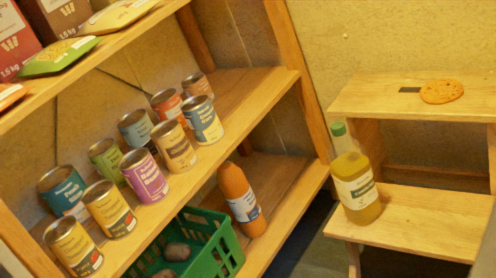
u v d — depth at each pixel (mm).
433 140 1260
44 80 790
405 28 1101
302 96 1362
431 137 1258
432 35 1071
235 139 1110
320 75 1346
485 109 888
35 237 1064
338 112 1090
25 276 549
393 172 1269
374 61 1212
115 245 925
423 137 1274
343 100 1119
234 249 1214
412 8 1058
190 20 1439
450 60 1084
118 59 1300
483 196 1024
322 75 1342
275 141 1648
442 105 953
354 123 1144
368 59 1218
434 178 1198
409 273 1219
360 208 1057
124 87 1322
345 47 1236
